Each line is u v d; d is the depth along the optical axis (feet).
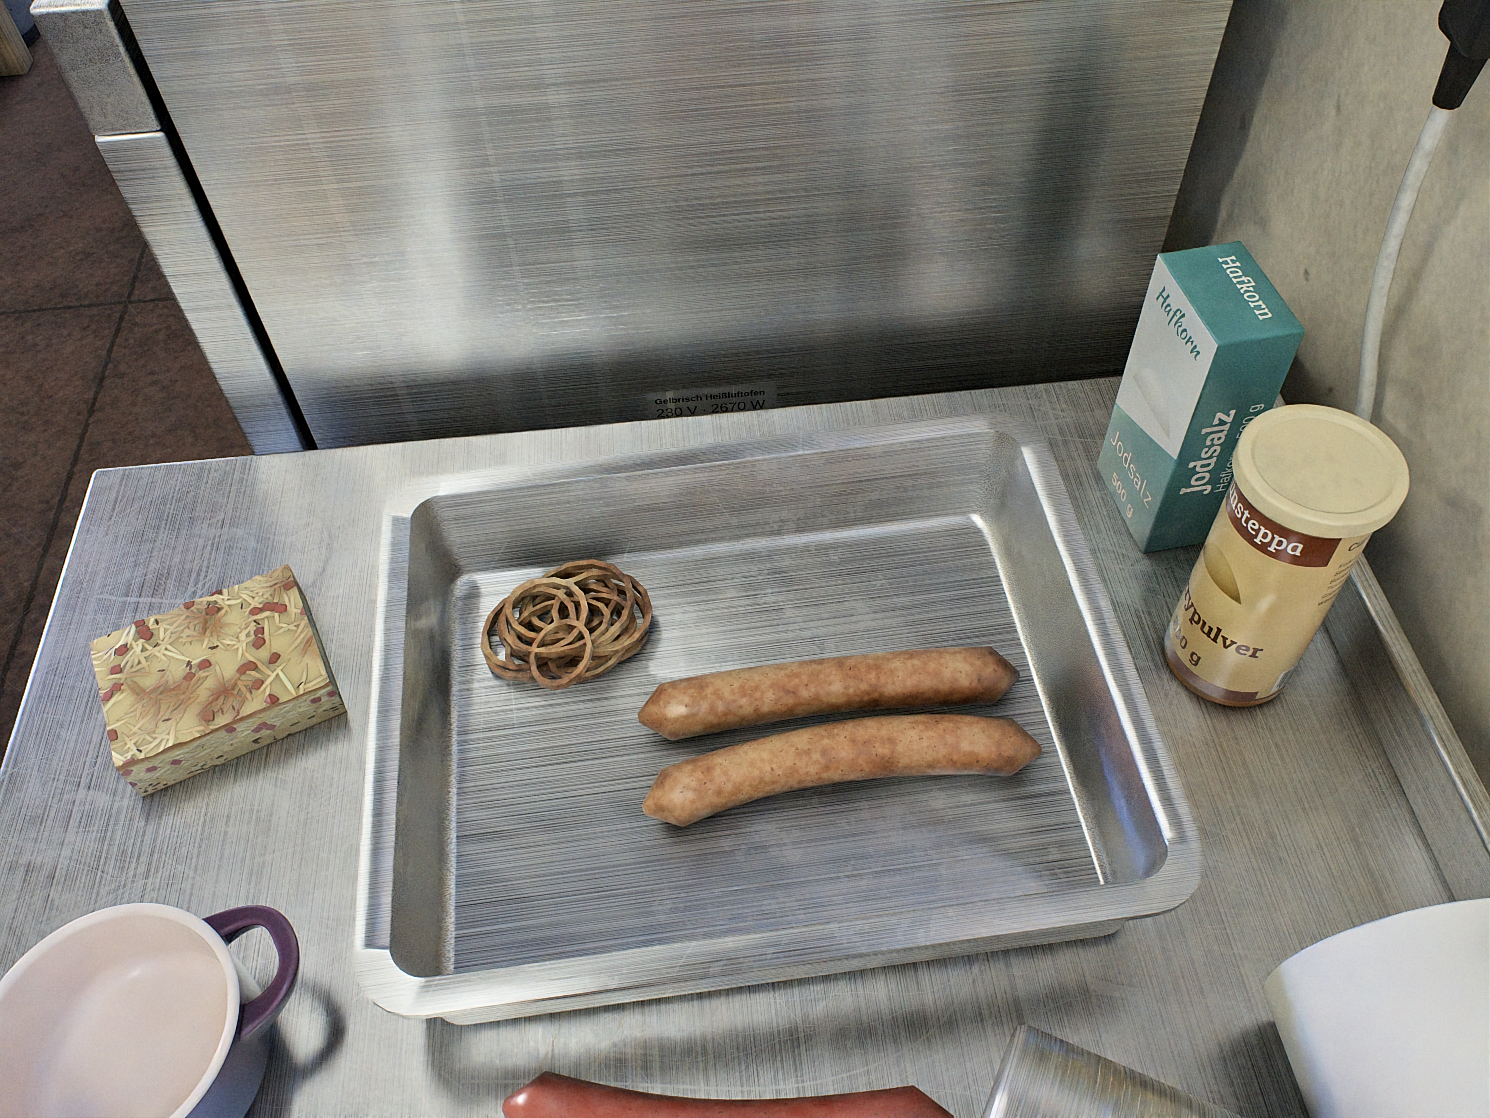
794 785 1.788
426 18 1.809
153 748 1.830
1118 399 2.082
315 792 1.877
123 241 7.479
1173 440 1.908
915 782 1.841
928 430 2.004
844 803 1.824
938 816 1.805
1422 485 1.904
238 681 1.896
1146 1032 1.616
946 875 1.749
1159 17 1.914
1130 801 1.652
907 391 2.506
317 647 1.930
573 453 2.294
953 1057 1.605
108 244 7.466
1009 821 1.796
